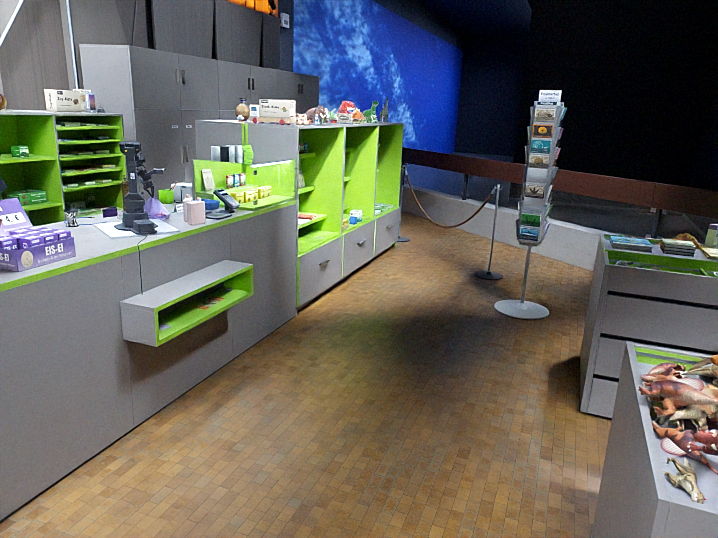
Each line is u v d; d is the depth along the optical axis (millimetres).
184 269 3073
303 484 2525
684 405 1487
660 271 2887
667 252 3125
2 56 4631
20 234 2339
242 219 3550
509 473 2668
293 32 9578
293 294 4391
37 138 4450
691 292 2860
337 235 5077
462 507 2426
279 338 4075
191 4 6542
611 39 9735
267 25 8100
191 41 6622
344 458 2722
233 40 7385
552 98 4364
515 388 3490
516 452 2835
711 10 9157
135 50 5024
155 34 6071
